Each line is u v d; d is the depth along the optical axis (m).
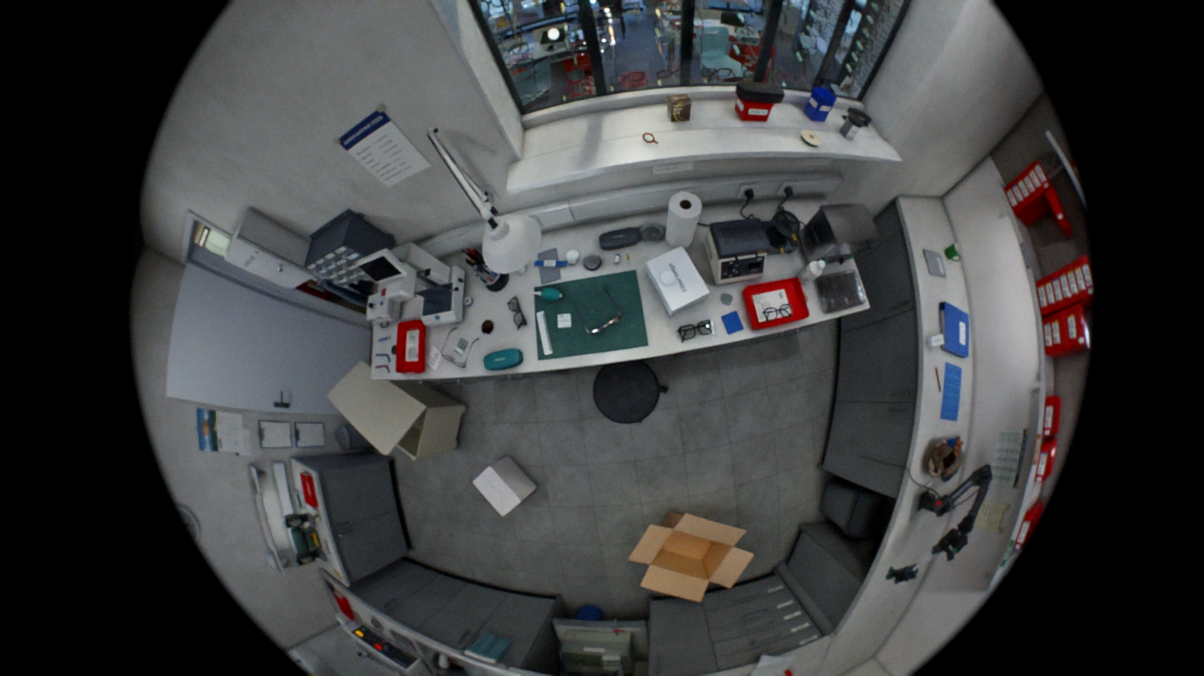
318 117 0.354
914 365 0.807
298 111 0.299
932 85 0.321
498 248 0.477
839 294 0.907
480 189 0.835
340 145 0.470
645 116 0.748
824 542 0.952
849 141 0.646
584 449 1.680
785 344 1.711
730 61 2.090
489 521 1.552
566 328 1.015
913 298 0.890
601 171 0.711
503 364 0.959
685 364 1.775
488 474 1.433
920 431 0.642
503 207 0.960
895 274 1.056
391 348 1.062
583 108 0.763
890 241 1.109
